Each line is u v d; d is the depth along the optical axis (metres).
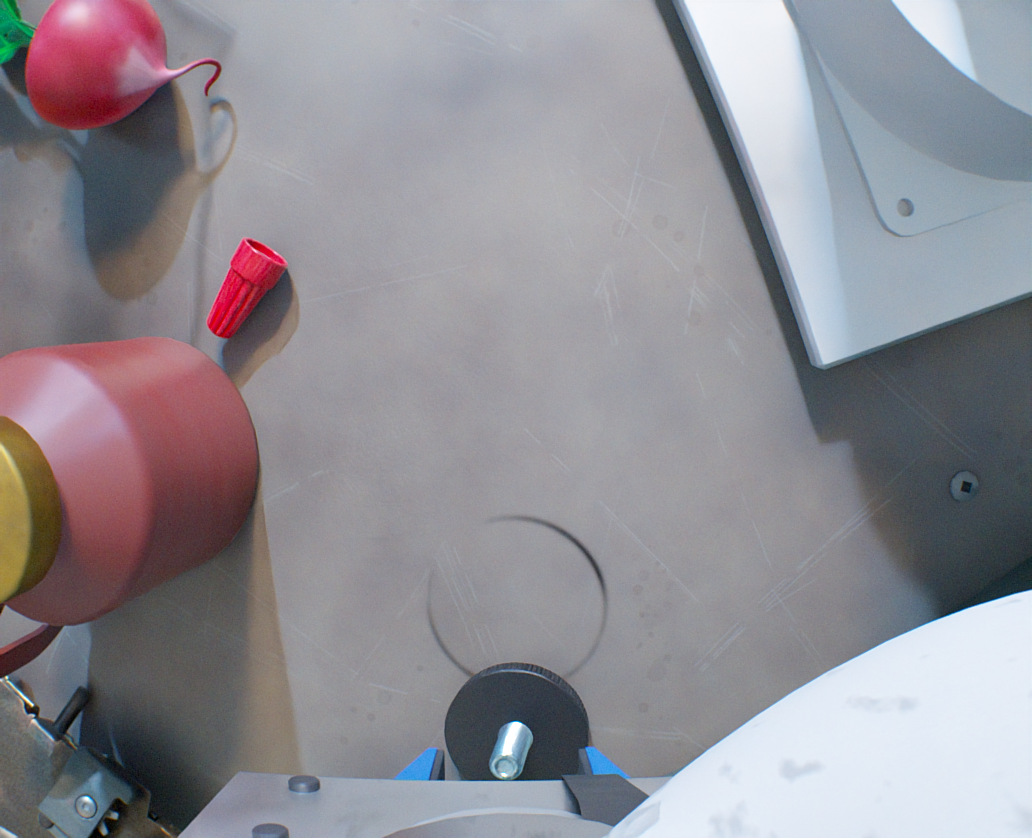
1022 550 0.269
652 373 0.278
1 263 0.303
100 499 0.220
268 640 0.305
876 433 0.272
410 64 0.276
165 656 0.311
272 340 0.292
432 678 0.299
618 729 0.293
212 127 0.287
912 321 0.250
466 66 0.274
